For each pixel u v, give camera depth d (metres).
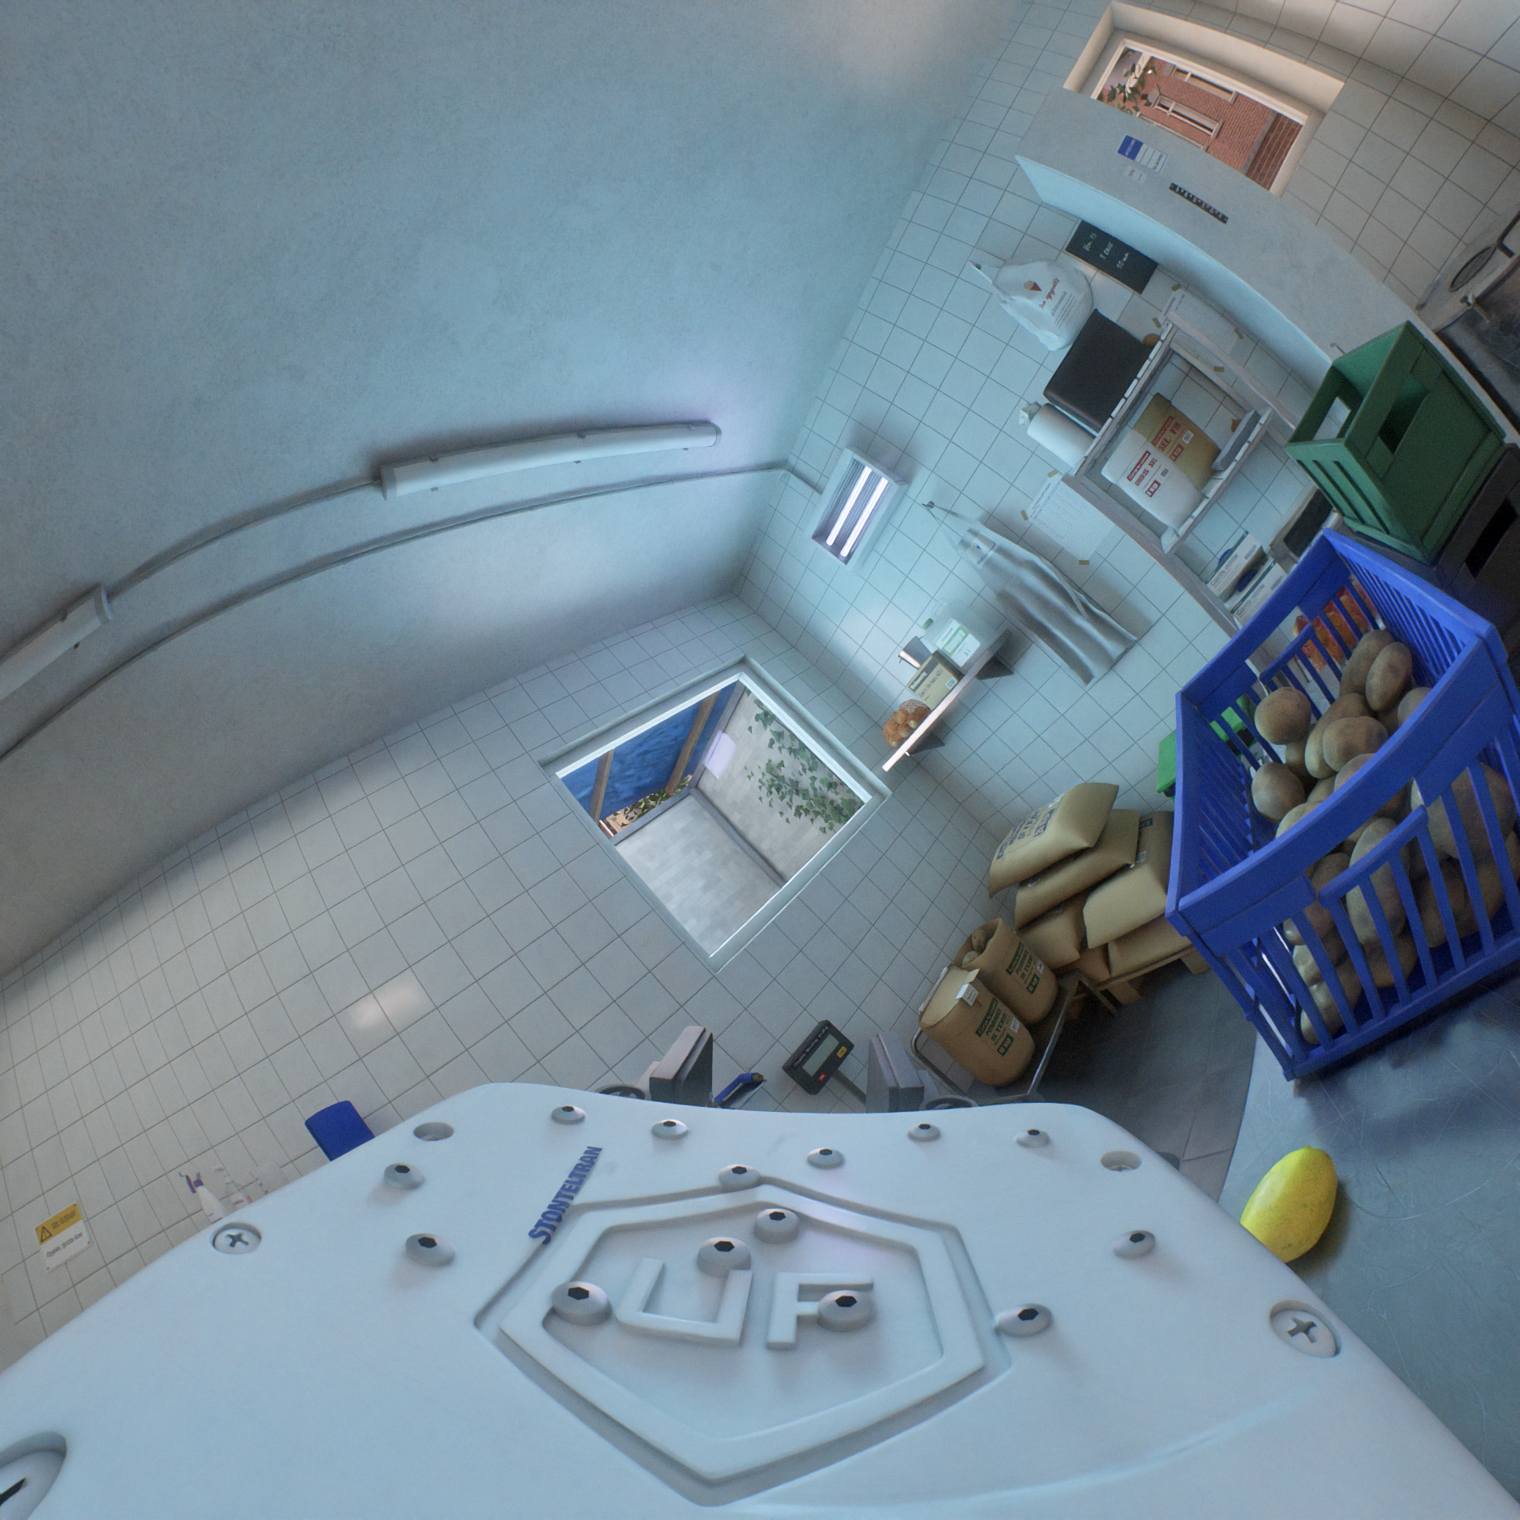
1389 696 0.227
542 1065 1.206
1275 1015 0.210
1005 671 2.008
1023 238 1.199
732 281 1.294
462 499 1.261
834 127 0.916
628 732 2.128
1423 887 0.131
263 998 0.939
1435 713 0.098
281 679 1.127
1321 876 0.235
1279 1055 0.207
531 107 0.490
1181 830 0.320
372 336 0.737
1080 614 1.678
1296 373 0.772
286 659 1.107
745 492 2.272
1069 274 1.116
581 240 0.896
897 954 1.823
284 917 1.121
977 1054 1.356
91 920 0.611
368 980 1.145
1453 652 0.108
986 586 1.955
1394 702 0.226
